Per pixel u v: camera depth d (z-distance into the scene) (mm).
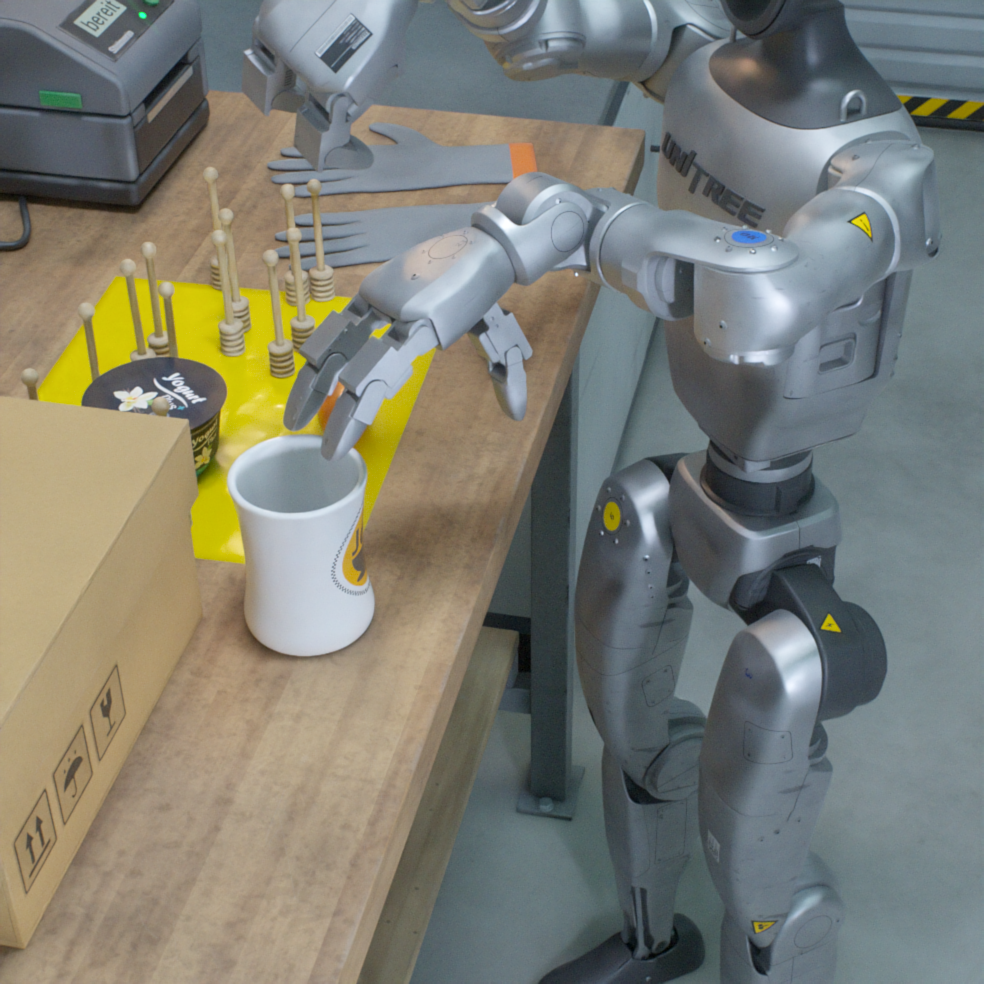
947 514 2758
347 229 1661
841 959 2107
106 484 1105
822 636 1486
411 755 1145
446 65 2142
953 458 2870
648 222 1145
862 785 2322
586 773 2344
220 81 2114
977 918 2152
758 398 1396
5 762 958
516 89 2088
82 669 1043
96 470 1117
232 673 1206
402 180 1734
